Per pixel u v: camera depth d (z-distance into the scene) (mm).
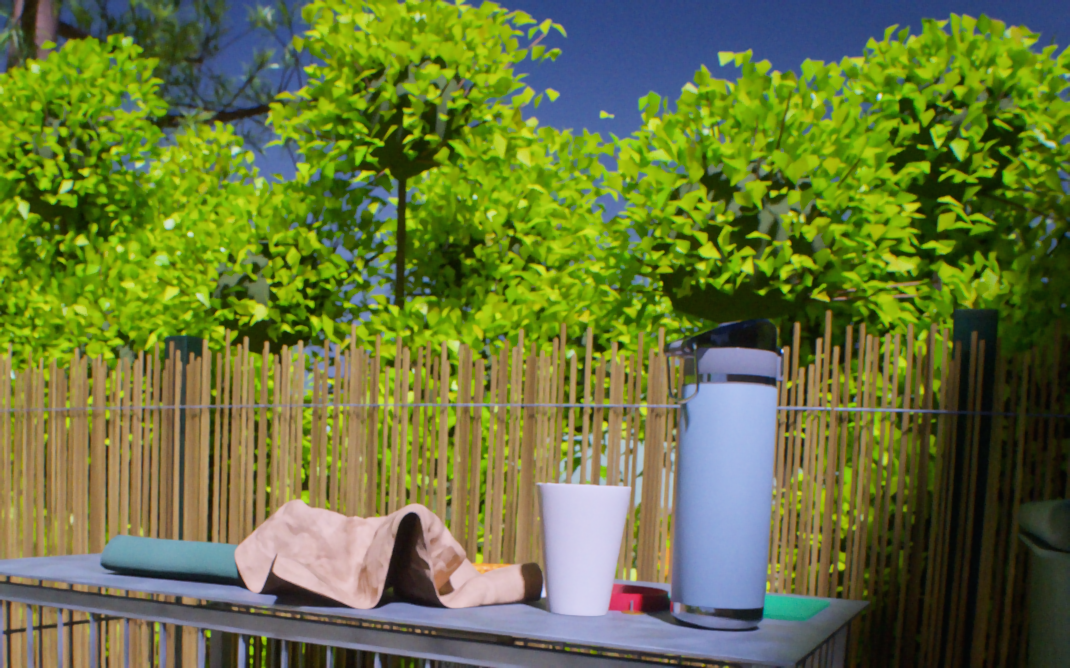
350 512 1555
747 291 1537
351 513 1555
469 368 1437
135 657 1813
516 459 1418
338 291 1986
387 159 1829
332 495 1575
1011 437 1102
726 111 1462
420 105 1735
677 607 874
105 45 2208
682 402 859
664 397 1303
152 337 2141
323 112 1820
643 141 1603
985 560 1131
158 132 2392
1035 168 1648
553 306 1829
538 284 2011
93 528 1836
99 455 1811
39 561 1252
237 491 1664
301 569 930
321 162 1799
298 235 1962
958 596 1160
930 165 1534
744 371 826
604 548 908
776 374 845
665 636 816
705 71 1531
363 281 1988
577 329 2240
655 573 1328
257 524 1649
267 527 1033
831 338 1708
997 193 1719
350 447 1553
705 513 846
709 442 840
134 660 1812
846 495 1430
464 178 1876
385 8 1785
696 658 1223
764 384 831
